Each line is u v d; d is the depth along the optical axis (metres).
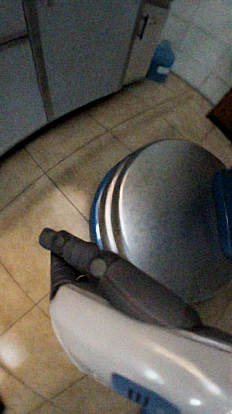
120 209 0.333
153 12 0.370
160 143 0.403
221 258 0.350
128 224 0.326
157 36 0.533
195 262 0.333
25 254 0.514
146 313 0.064
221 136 0.925
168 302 0.068
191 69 0.924
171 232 0.340
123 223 0.325
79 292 0.085
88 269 0.100
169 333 0.054
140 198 0.347
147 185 0.359
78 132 0.688
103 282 0.087
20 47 0.226
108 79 0.577
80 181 0.627
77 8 0.208
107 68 0.507
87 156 0.662
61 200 0.593
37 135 0.646
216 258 0.347
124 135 0.731
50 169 0.616
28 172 0.594
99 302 0.076
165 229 0.339
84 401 0.366
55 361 0.415
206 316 0.571
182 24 0.638
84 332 0.064
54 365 0.407
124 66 0.551
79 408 0.349
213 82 0.882
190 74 0.969
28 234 0.535
